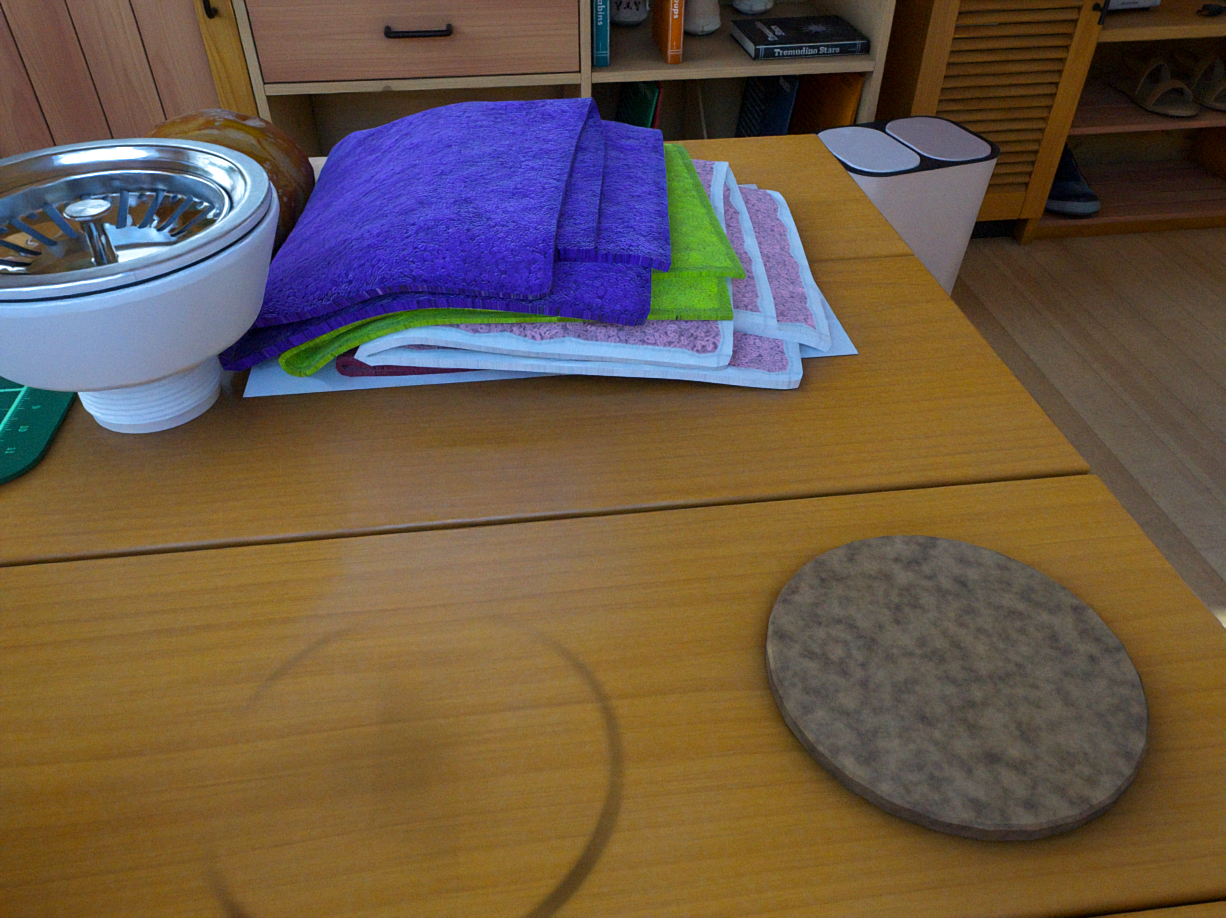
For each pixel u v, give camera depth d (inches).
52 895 8.12
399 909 8.01
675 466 12.57
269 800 8.79
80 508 11.93
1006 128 74.49
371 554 11.29
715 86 82.51
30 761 9.12
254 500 12.04
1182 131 91.40
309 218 16.05
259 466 12.58
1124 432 61.66
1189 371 67.15
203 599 10.73
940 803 8.49
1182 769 9.05
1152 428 61.99
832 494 12.27
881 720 9.16
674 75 65.26
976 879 8.21
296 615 10.54
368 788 8.88
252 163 12.86
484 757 9.14
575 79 64.59
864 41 66.82
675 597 10.75
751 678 9.87
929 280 16.55
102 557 11.40
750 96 78.70
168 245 12.66
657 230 14.46
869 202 19.10
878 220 18.44
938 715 9.21
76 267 12.17
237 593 10.80
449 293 13.28
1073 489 12.20
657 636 10.30
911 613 10.23
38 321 10.41
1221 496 56.78
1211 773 9.02
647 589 10.84
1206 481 57.85
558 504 11.98
